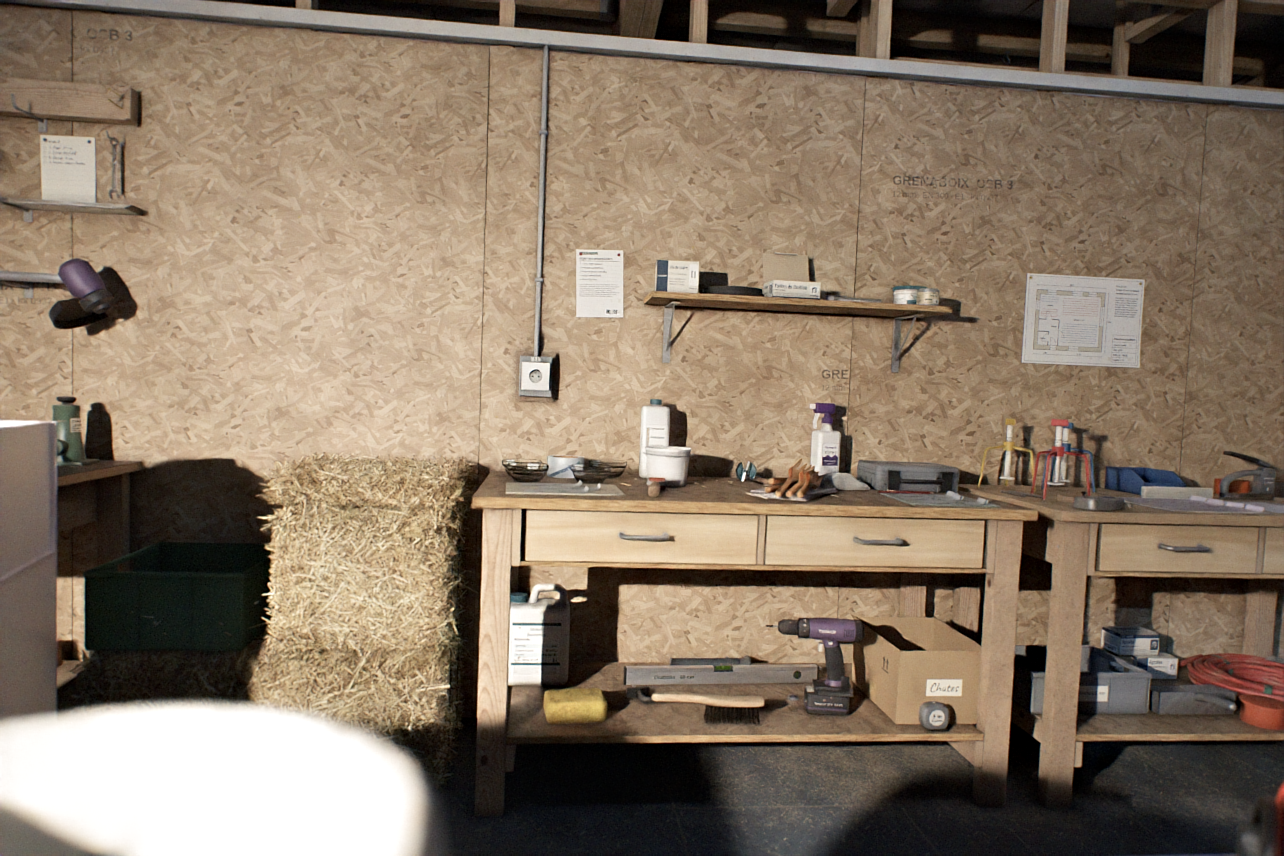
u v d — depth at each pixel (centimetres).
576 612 269.7
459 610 241.0
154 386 251.7
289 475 216.2
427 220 257.4
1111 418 285.7
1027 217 278.2
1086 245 281.0
